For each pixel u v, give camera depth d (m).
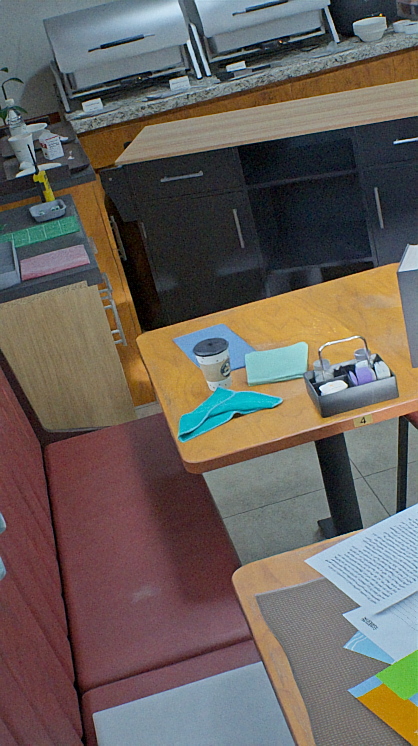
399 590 1.729
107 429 3.096
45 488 2.840
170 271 4.031
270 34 5.097
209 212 3.890
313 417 2.302
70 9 5.292
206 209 3.886
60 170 3.769
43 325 3.033
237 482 3.542
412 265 2.323
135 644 2.215
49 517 2.701
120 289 3.984
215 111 4.963
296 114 3.894
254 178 3.878
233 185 3.825
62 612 2.318
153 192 3.887
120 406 3.186
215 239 3.938
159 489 2.740
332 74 5.003
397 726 1.473
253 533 3.264
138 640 2.225
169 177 3.849
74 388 3.132
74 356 3.091
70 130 4.467
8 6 5.229
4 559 2.000
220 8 4.971
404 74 5.072
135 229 4.583
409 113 3.585
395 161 3.690
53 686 1.948
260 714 1.948
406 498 3.257
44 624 2.089
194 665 2.120
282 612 1.745
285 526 3.261
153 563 2.457
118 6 4.982
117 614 2.317
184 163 3.814
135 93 5.148
